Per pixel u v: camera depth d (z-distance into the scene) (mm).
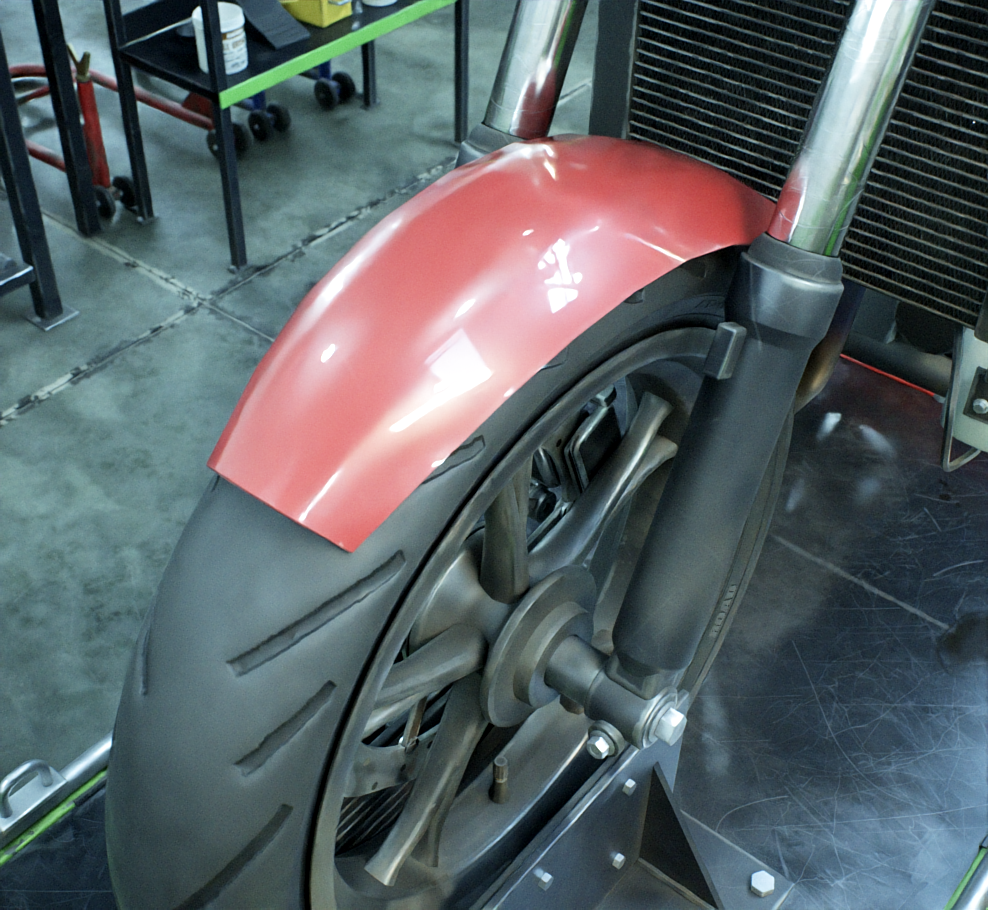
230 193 2717
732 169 1004
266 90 3471
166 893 671
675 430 958
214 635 629
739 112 974
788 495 1448
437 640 848
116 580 2164
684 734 1207
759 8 922
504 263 648
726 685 1250
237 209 2751
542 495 980
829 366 1093
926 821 1143
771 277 727
